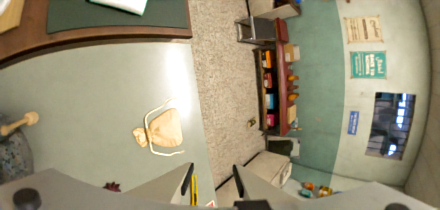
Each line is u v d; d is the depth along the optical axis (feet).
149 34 0.855
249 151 6.544
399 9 1.930
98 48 0.642
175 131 1.005
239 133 5.851
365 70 3.854
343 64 4.486
